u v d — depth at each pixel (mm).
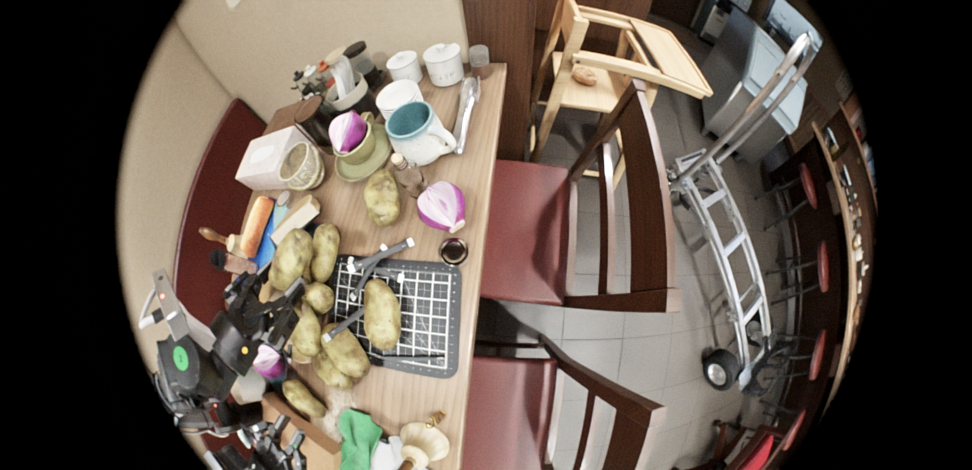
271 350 262
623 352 883
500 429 465
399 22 399
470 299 329
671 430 673
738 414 566
